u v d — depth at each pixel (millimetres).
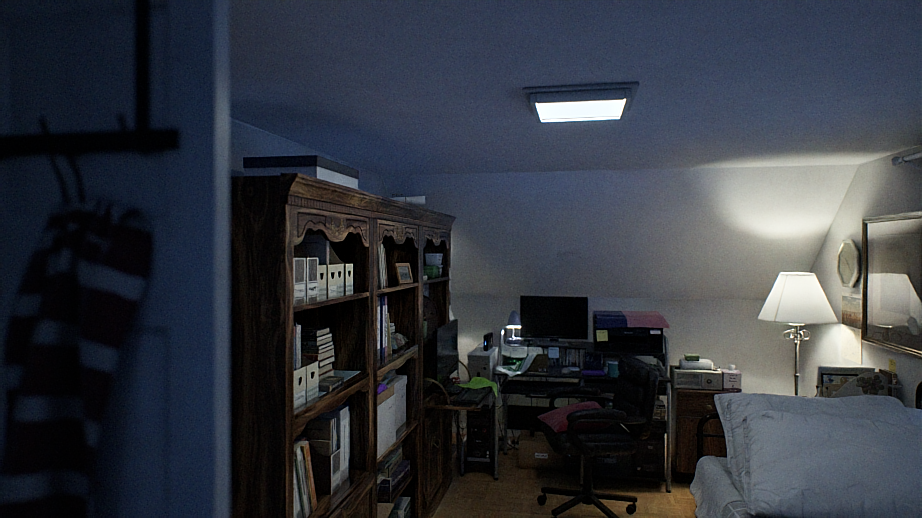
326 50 1649
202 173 867
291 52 1666
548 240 4686
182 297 874
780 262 4553
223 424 884
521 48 1631
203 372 868
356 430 2668
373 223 2668
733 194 4096
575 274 4966
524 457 4514
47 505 817
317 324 2700
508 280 5140
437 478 3796
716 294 4939
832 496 2285
